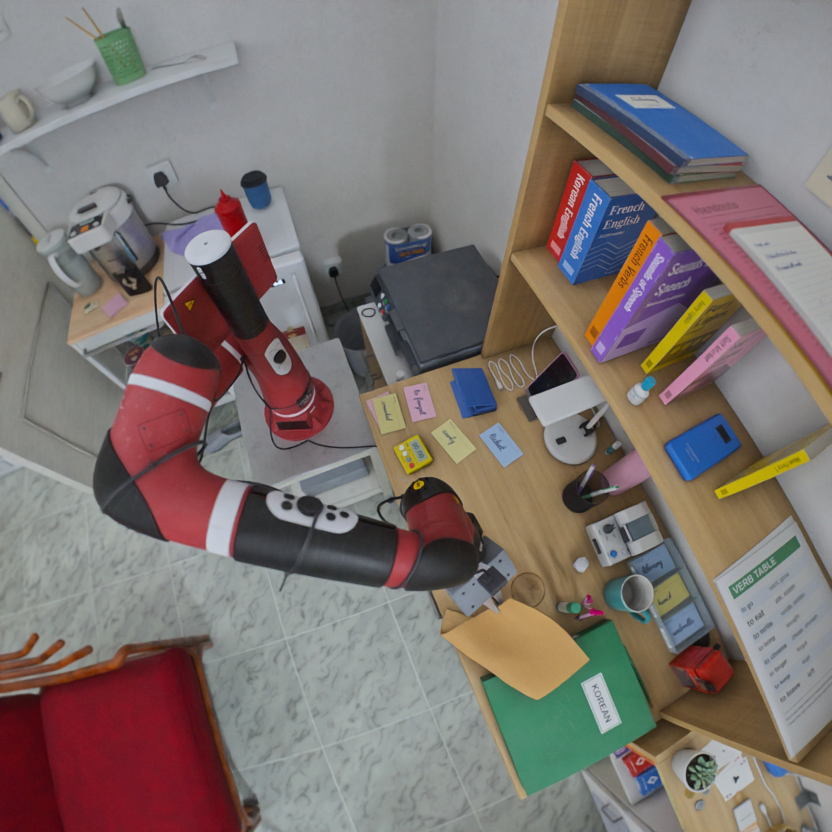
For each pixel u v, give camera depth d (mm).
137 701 888
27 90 694
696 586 829
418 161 1490
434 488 589
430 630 1422
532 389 988
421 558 449
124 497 350
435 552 460
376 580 438
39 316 1023
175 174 1119
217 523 383
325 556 413
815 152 333
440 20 994
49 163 885
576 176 594
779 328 303
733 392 591
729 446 552
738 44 351
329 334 2037
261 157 1226
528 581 836
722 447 551
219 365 473
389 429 993
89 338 1079
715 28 365
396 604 1464
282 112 1118
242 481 567
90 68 676
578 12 368
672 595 808
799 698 387
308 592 1473
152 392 377
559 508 912
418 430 998
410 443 957
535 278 718
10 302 891
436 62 1136
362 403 1029
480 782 1160
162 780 792
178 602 1421
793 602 450
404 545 450
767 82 345
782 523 508
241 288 644
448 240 1672
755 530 506
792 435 498
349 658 1365
